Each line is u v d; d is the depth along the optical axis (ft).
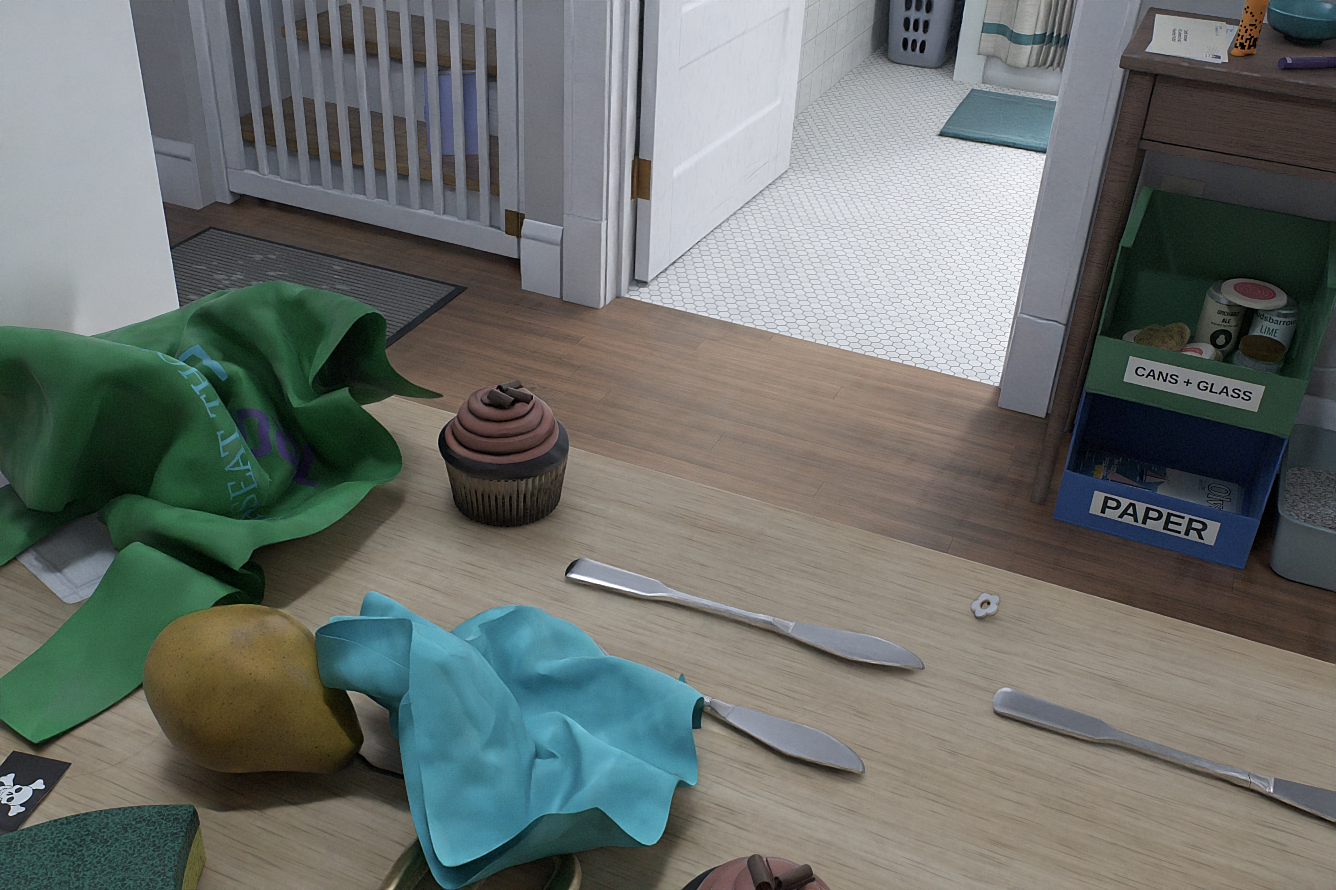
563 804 1.600
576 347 8.929
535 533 2.126
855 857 1.597
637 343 9.018
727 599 2.005
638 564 2.069
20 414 1.989
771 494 7.536
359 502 2.177
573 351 8.879
